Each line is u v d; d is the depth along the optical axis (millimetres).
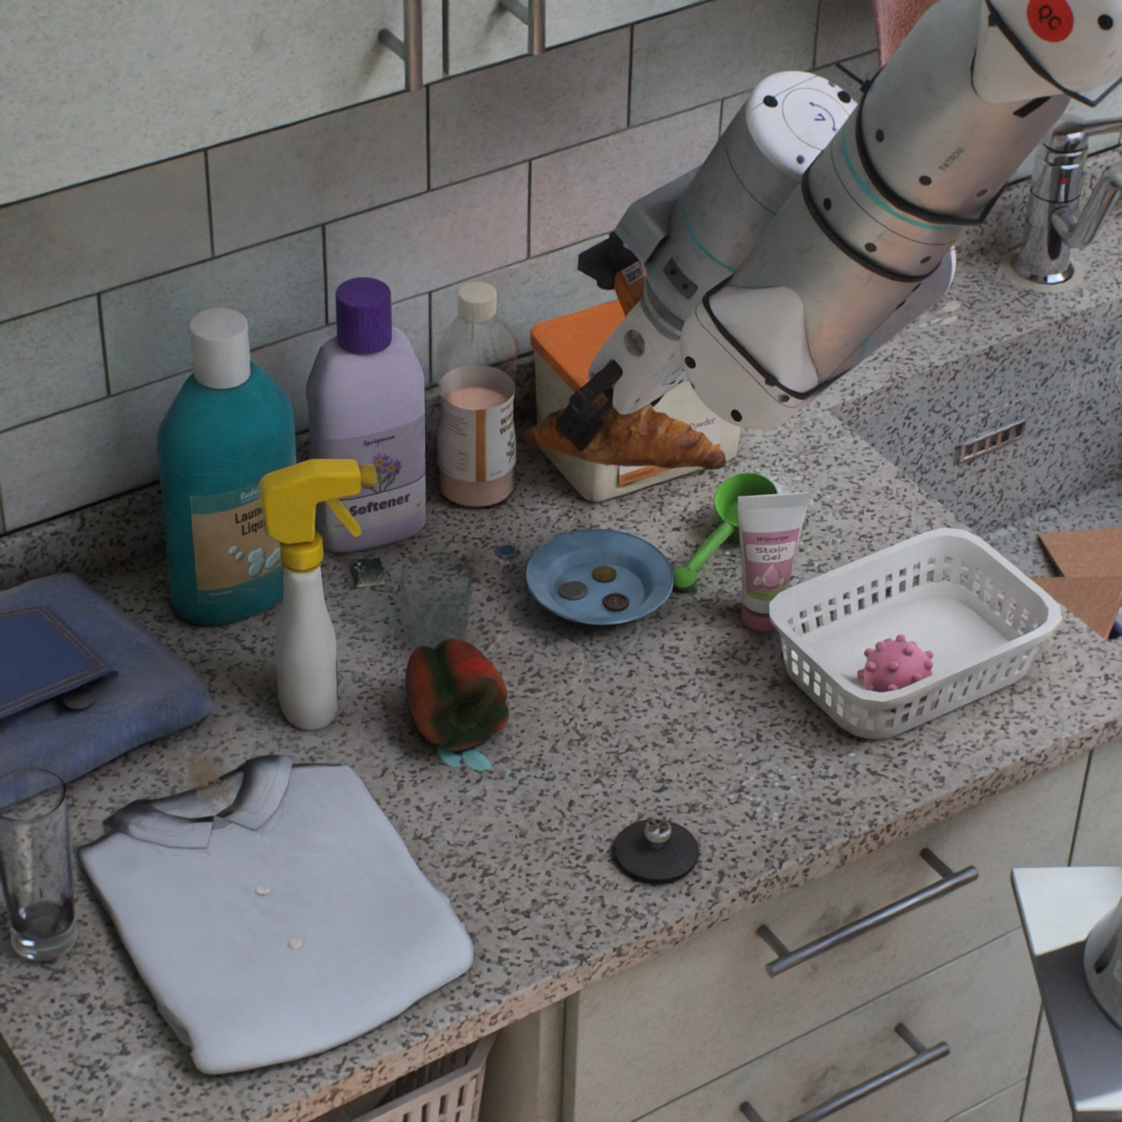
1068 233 2577
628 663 2219
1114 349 2696
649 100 2364
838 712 2156
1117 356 2706
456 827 2069
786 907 2114
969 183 1685
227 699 2175
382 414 2240
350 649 2225
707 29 2356
